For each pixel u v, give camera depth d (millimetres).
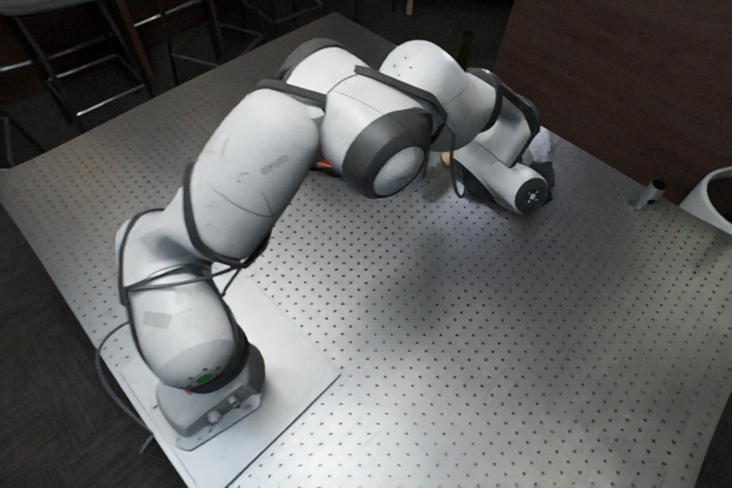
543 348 889
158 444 1396
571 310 942
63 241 1015
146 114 1286
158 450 1385
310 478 749
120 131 1240
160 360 468
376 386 846
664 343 901
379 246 1028
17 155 2151
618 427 799
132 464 1358
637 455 771
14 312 1653
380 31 2928
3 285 1720
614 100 1564
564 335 907
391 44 1546
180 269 512
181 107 1309
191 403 708
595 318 932
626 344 898
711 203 1304
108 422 1430
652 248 1047
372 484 736
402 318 920
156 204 1084
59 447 1383
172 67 2288
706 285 989
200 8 2849
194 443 744
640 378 855
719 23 1257
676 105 1422
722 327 927
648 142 1557
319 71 466
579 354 883
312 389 814
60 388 1490
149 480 1333
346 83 452
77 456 1368
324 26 1605
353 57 487
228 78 1400
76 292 933
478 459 763
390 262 1002
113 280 954
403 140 426
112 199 1090
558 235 1067
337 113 444
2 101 2366
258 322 891
